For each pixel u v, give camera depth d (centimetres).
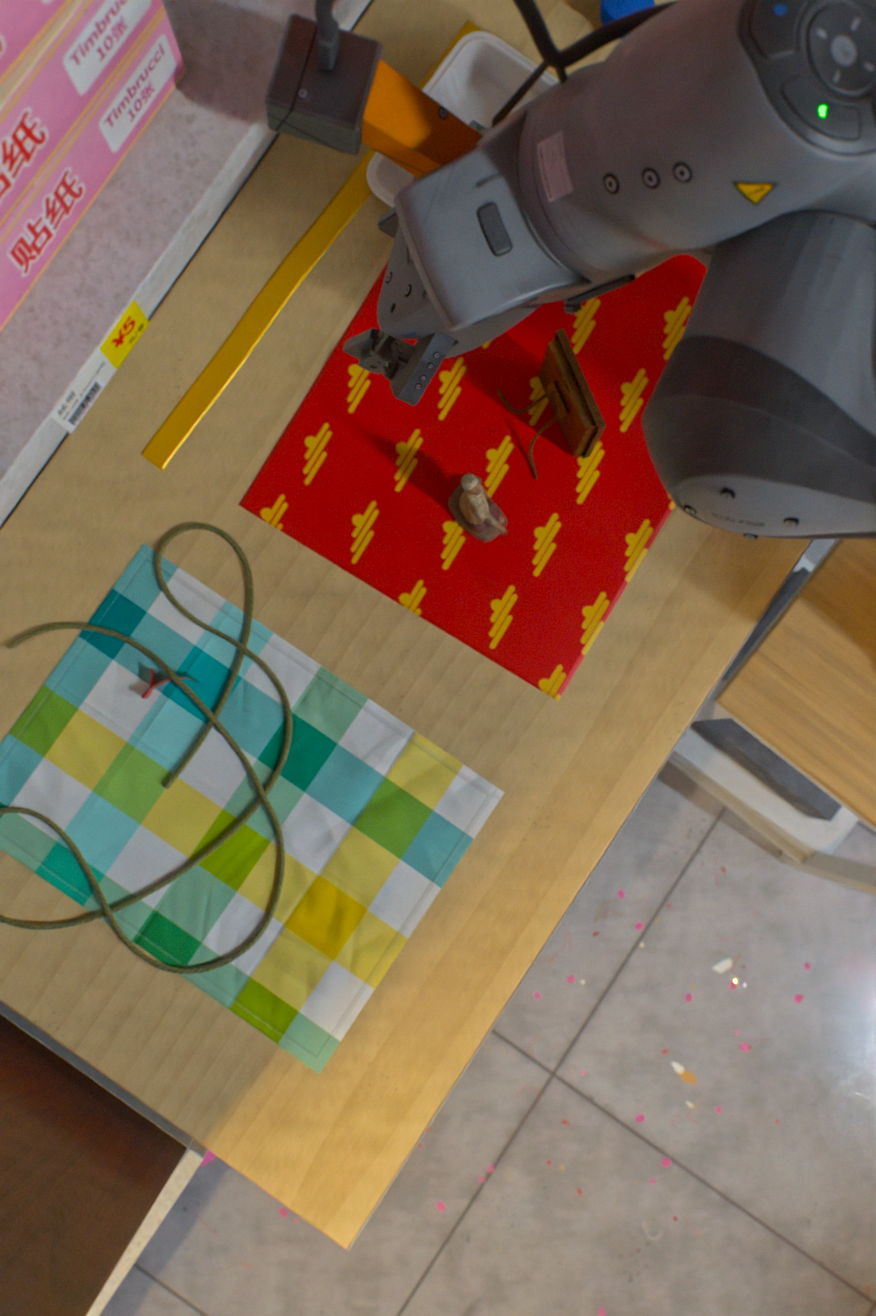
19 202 49.9
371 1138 102.8
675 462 49.1
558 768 105.1
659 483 107.0
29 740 105.2
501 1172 186.1
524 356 107.9
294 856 104.5
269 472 107.0
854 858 189.8
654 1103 186.9
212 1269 185.0
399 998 103.6
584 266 52.3
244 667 105.7
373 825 104.7
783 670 114.9
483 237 51.8
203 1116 102.9
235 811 104.7
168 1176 101.1
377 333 68.5
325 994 103.6
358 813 104.7
